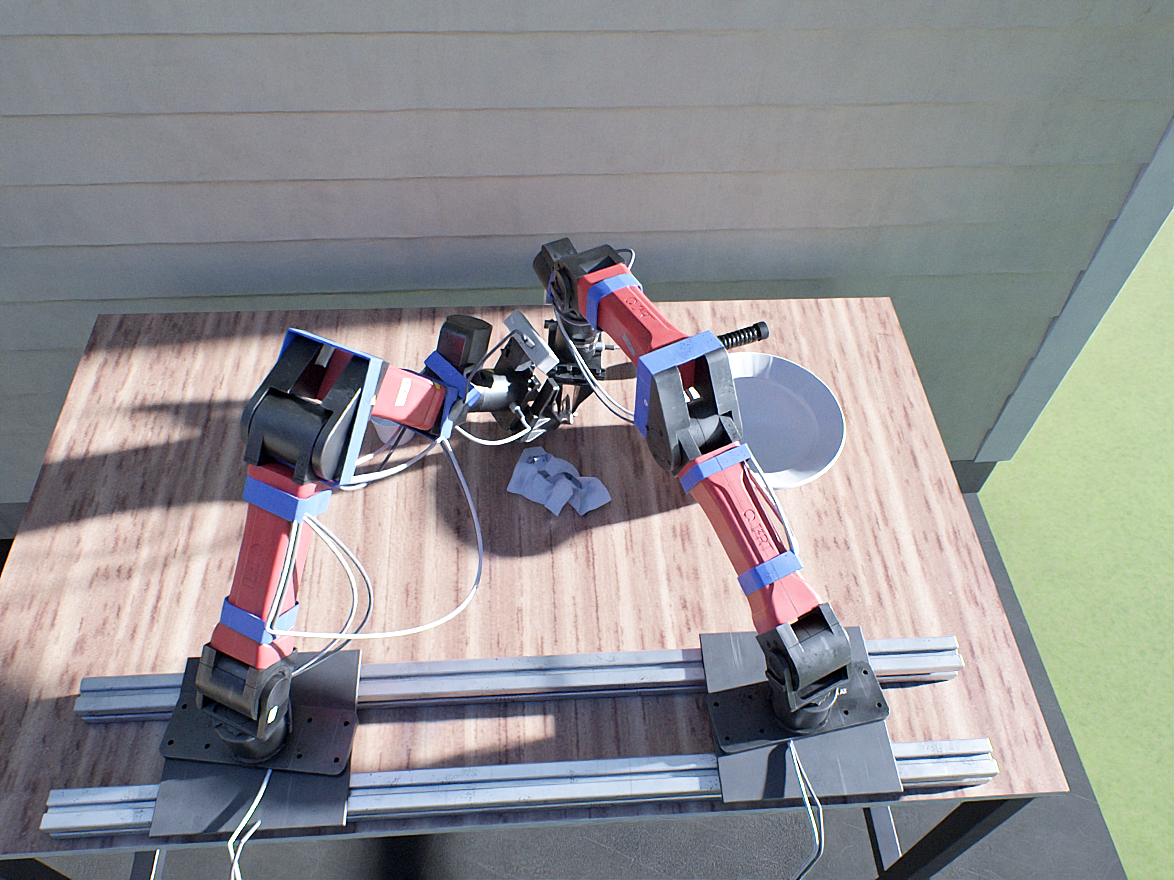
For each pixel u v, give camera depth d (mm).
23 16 1168
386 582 1182
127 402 1345
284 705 942
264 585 876
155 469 1275
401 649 1127
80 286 1518
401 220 1466
